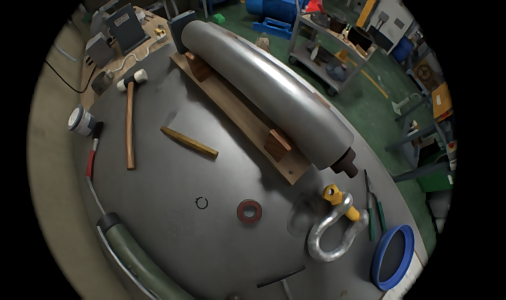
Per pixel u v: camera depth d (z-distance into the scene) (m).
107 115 0.340
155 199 0.270
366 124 1.323
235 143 0.305
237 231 0.252
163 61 0.397
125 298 0.176
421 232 0.847
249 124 0.298
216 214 0.262
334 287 0.201
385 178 0.272
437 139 1.266
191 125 0.319
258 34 1.784
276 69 0.206
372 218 0.234
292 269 0.225
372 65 1.688
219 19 1.843
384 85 1.552
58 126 0.265
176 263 0.229
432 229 0.809
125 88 0.347
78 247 0.163
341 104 1.397
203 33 0.248
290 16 1.469
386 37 1.631
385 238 0.212
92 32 0.455
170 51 0.413
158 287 0.172
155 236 0.246
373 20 1.610
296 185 0.277
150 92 0.356
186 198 0.271
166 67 0.386
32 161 0.123
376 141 1.259
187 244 0.243
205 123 0.320
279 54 1.629
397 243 0.209
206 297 0.206
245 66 0.216
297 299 0.200
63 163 0.245
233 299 0.161
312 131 0.185
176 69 0.379
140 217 0.257
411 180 1.091
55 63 0.275
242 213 0.250
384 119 1.351
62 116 0.299
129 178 0.283
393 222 0.234
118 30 0.398
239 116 0.304
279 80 0.199
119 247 0.189
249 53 0.218
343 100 1.415
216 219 0.259
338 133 0.172
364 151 0.295
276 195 0.272
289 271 0.224
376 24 1.619
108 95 0.367
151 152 0.301
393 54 1.906
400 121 1.352
